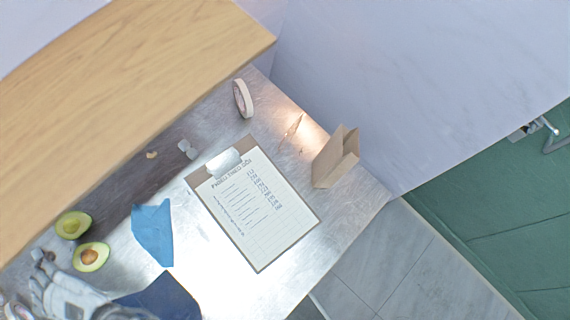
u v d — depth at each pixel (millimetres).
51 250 862
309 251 967
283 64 1368
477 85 812
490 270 1671
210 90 539
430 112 988
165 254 907
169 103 515
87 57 521
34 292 591
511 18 641
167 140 1015
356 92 1170
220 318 874
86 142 477
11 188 437
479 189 1379
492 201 1364
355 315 1605
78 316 537
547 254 1295
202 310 874
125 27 549
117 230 909
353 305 1620
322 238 984
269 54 1323
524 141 1071
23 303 800
